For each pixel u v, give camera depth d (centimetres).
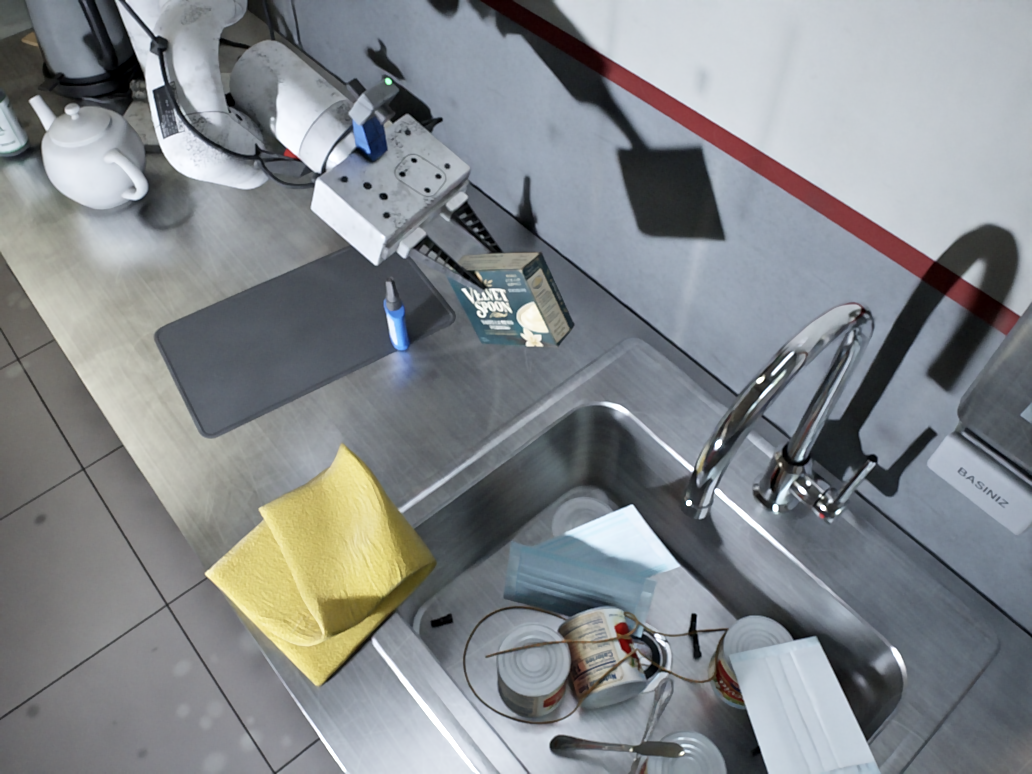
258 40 146.8
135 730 160.6
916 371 76.1
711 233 88.2
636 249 100.3
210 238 115.8
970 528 81.1
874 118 65.4
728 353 97.1
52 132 111.2
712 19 72.6
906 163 65.3
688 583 103.2
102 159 111.8
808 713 80.0
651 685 95.4
